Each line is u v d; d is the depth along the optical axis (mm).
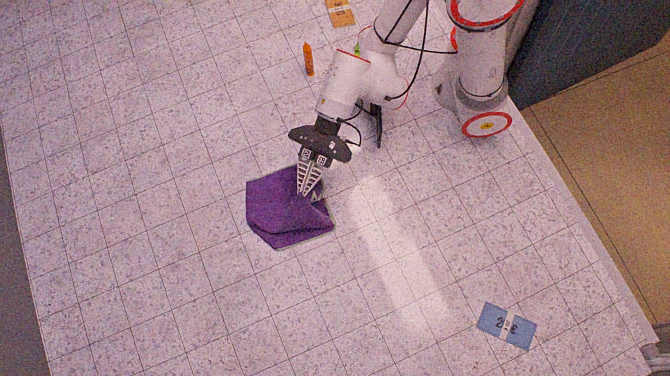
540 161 1259
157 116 1328
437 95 1306
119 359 1100
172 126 1315
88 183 1261
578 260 1161
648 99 2265
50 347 1111
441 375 1076
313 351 1101
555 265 1158
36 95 1365
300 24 1428
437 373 1078
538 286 1141
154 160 1280
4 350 957
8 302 1044
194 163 1274
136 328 1125
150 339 1116
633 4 1780
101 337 1119
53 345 1112
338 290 1150
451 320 1119
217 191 1245
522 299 1131
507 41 1680
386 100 1097
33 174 1274
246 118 1319
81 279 1169
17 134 1321
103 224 1219
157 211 1229
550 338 1097
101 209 1234
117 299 1151
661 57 2353
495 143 1277
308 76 1362
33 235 1212
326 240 1193
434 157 1266
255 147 1287
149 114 1331
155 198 1242
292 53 1391
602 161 2152
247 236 1201
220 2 1467
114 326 1128
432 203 1221
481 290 1142
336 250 1184
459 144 1278
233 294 1151
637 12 1869
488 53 888
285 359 1096
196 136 1303
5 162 1283
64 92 1366
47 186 1261
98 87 1368
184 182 1256
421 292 1144
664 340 1350
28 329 1079
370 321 1122
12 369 956
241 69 1376
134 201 1240
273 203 1225
